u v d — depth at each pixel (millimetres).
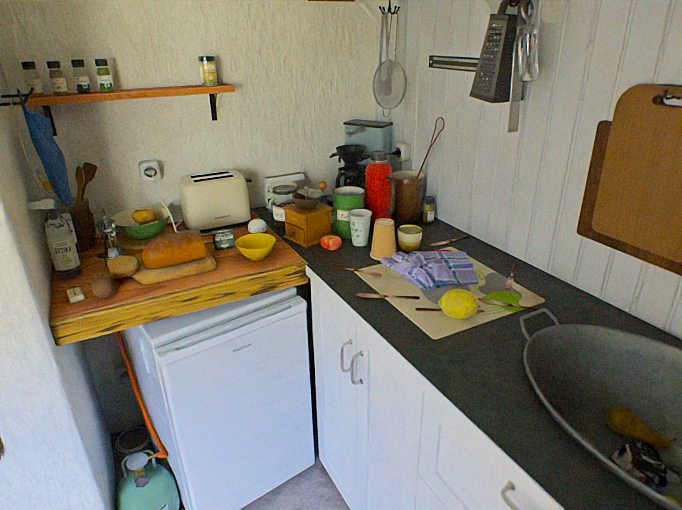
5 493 1259
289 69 1844
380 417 1293
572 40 1203
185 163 1789
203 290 1372
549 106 1308
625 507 724
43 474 1293
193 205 1676
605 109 1166
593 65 1169
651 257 1123
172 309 1348
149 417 1785
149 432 1911
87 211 1585
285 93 1871
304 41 1831
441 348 1097
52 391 1221
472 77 1535
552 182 1350
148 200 1774
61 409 1250
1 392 1162
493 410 916
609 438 1084
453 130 1669
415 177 1853
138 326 1426
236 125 1827
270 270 1465
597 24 1138
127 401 2039
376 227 1499
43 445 1263
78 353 1686
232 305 1482
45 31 1443
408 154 1913
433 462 1072
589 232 1259
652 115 1040
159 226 1631
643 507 723
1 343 1120
